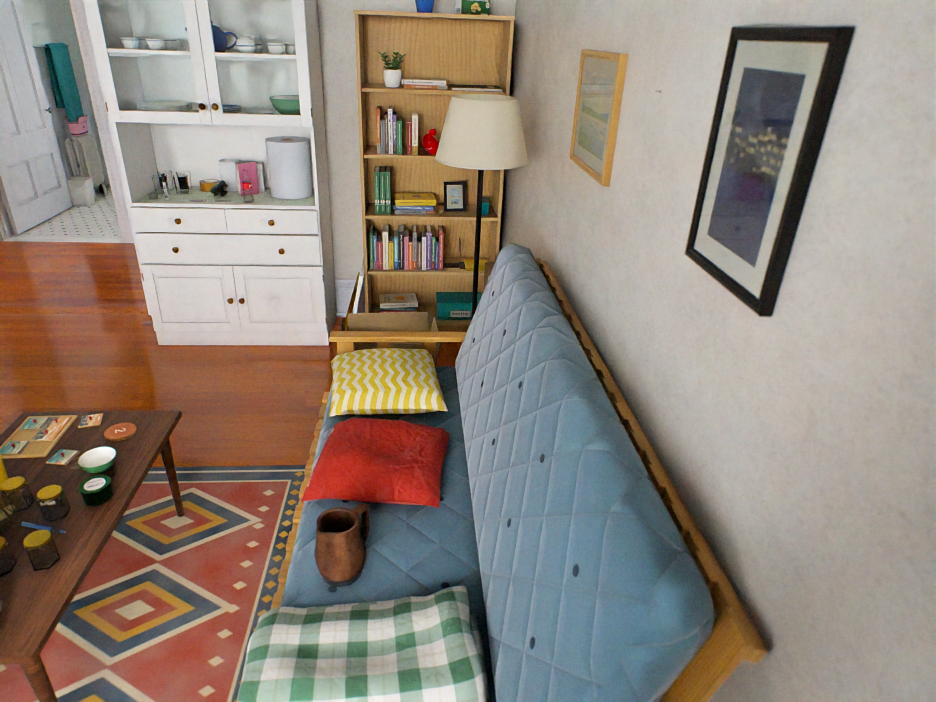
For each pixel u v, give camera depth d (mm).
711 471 1155
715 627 991
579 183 2076
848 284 792
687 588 932
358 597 1557
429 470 1885
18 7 5391
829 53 795
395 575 1624
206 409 3092
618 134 1682
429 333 2661
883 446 733
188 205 3320
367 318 3107
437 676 1272
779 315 941
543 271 2357
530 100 2949
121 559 2211
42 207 5743
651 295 1447
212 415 3047
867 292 759
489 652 1432
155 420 2200
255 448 2823
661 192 1390
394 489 1818
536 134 2804
